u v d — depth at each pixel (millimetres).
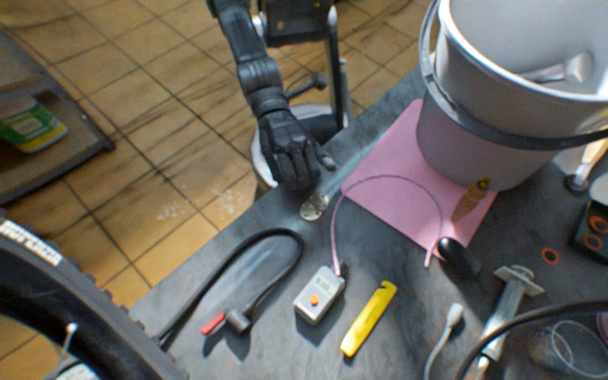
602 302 277
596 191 589
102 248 1442
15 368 1235
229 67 2010
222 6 679
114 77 1945
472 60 382
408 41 2174
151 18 2221
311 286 472
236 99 1886
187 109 1839
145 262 1418
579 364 455
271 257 514
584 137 393
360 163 600
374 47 2136
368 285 497
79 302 325
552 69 527
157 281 1380
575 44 524
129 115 1808
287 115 534
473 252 527
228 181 1622
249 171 1657
